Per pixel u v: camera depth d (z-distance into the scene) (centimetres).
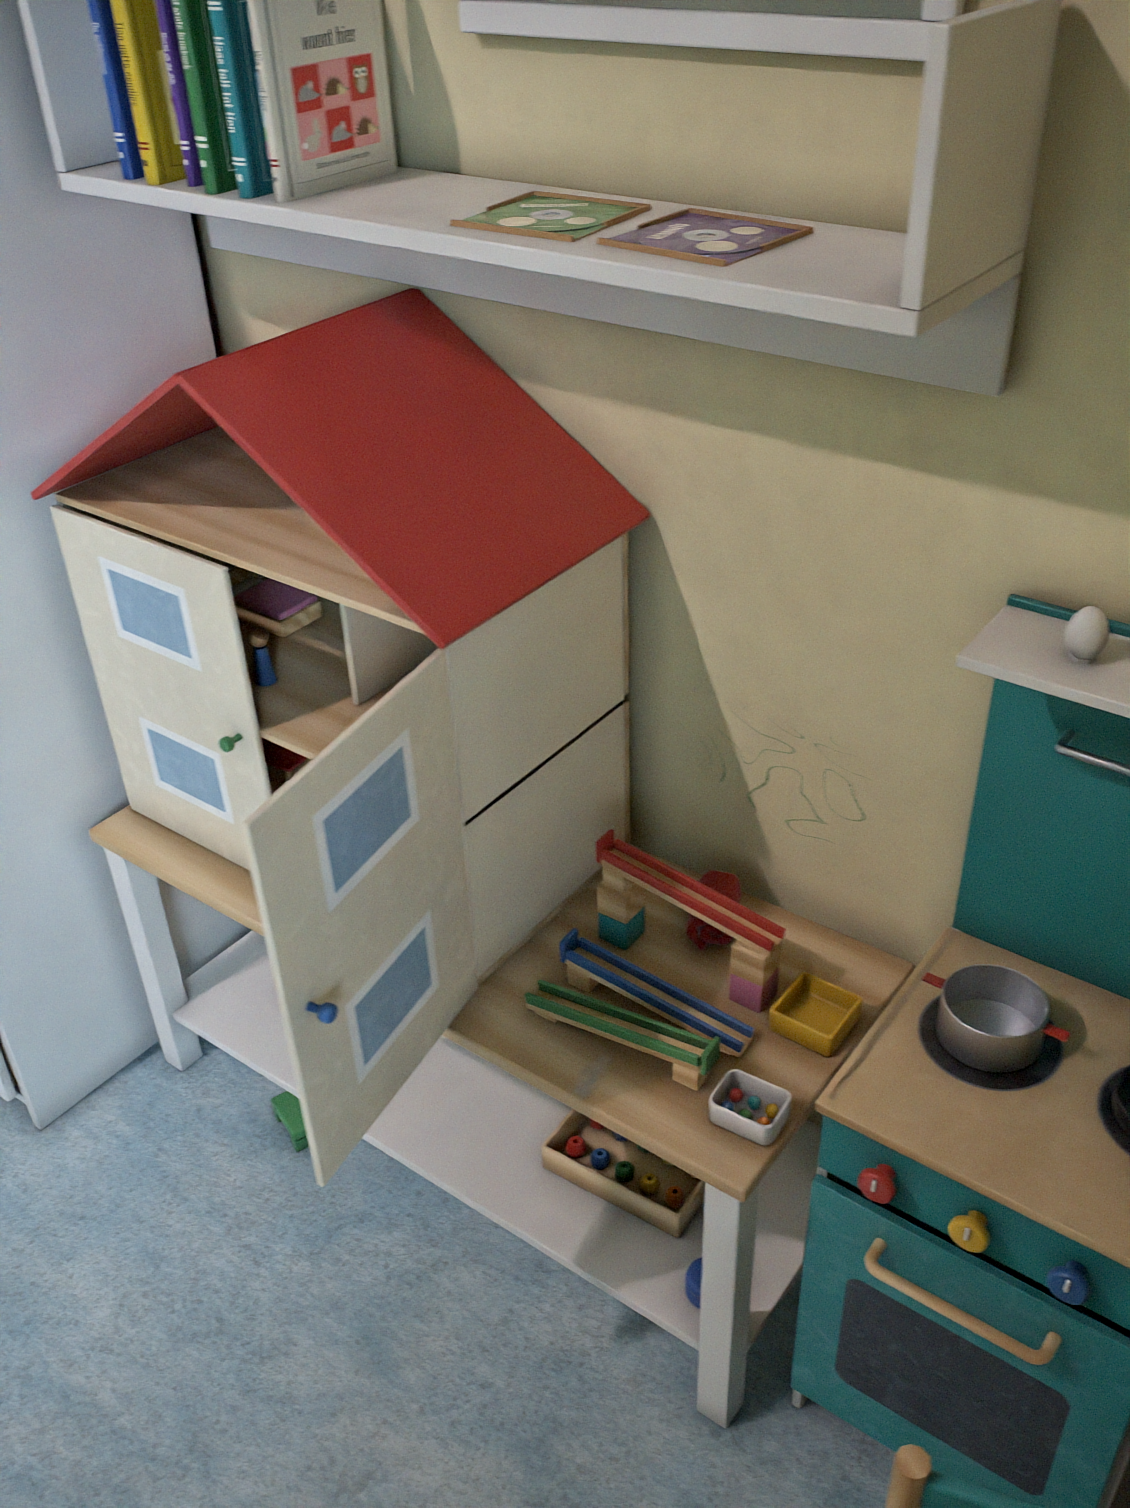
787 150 118.6
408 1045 138.8
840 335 120.9
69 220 152.4
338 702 158.8
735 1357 147.8
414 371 143.1
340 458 131.7
